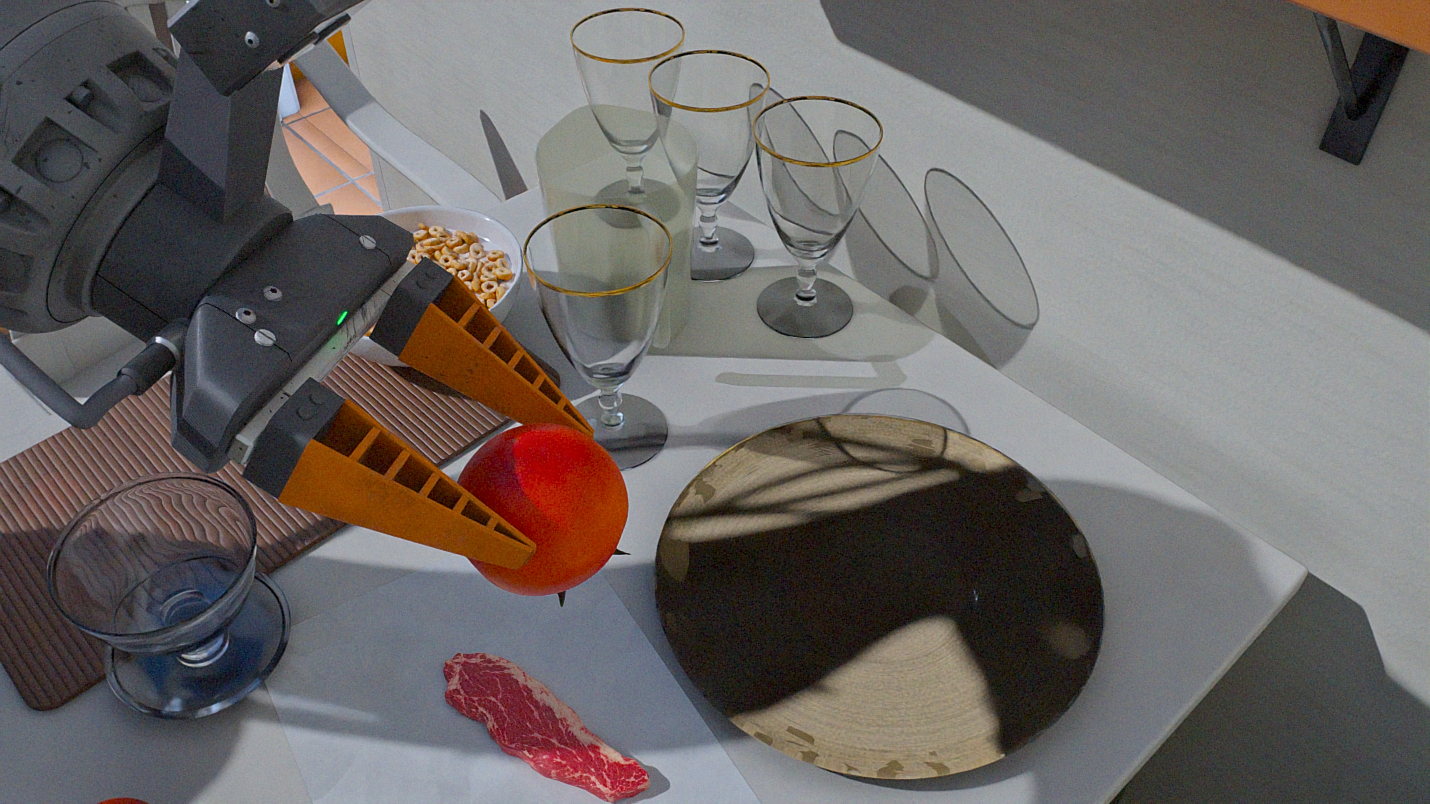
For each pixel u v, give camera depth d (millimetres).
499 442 358
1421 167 601
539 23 1211
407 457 326
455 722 653
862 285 943
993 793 622
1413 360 655
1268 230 688
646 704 662
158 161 320
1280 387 734
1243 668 877
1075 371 866
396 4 1450
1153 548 745
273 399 320
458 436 812
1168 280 762
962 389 853
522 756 631
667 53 890
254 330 315
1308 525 768
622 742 644
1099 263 800
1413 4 351
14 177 292
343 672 677
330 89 1316
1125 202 758
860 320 911
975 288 906
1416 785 799
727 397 847
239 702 662
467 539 331
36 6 302
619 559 739
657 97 841
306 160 2402
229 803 616
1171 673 676
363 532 754
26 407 962
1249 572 730
